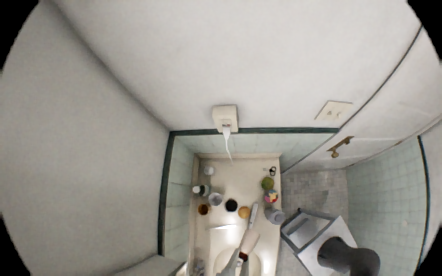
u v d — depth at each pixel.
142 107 0.400
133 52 0.213
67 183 0.146
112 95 0.271
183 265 0.336
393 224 0.419
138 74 0.275
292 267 1.103
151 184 0.442
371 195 0.847
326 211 1.291
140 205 0.369
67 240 0.104
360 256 0.262
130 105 0.343
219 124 0.445
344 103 0.309
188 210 0.722
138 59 0.233
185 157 0.729
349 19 0.101
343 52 0.171
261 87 0.322
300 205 1.402
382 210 0.626
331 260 0.432
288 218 1.374
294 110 0.398
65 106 0.143
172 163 0.588
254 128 0.527
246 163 0.877
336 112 0.358
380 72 0.162
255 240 0.393
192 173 0.817
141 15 0.140
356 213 1.032
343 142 0.597
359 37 0.122
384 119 0.340
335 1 0.085
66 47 0.104
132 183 0.348
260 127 0.524
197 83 0.320
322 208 1.320
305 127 0.494
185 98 0.377
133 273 0.217
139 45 0.200
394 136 0.453
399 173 0.500
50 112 0.110
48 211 0.086
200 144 0.708
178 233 0.572
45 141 0.103
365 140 0.548
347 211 1.204
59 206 0.115
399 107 0.224
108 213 0.240
